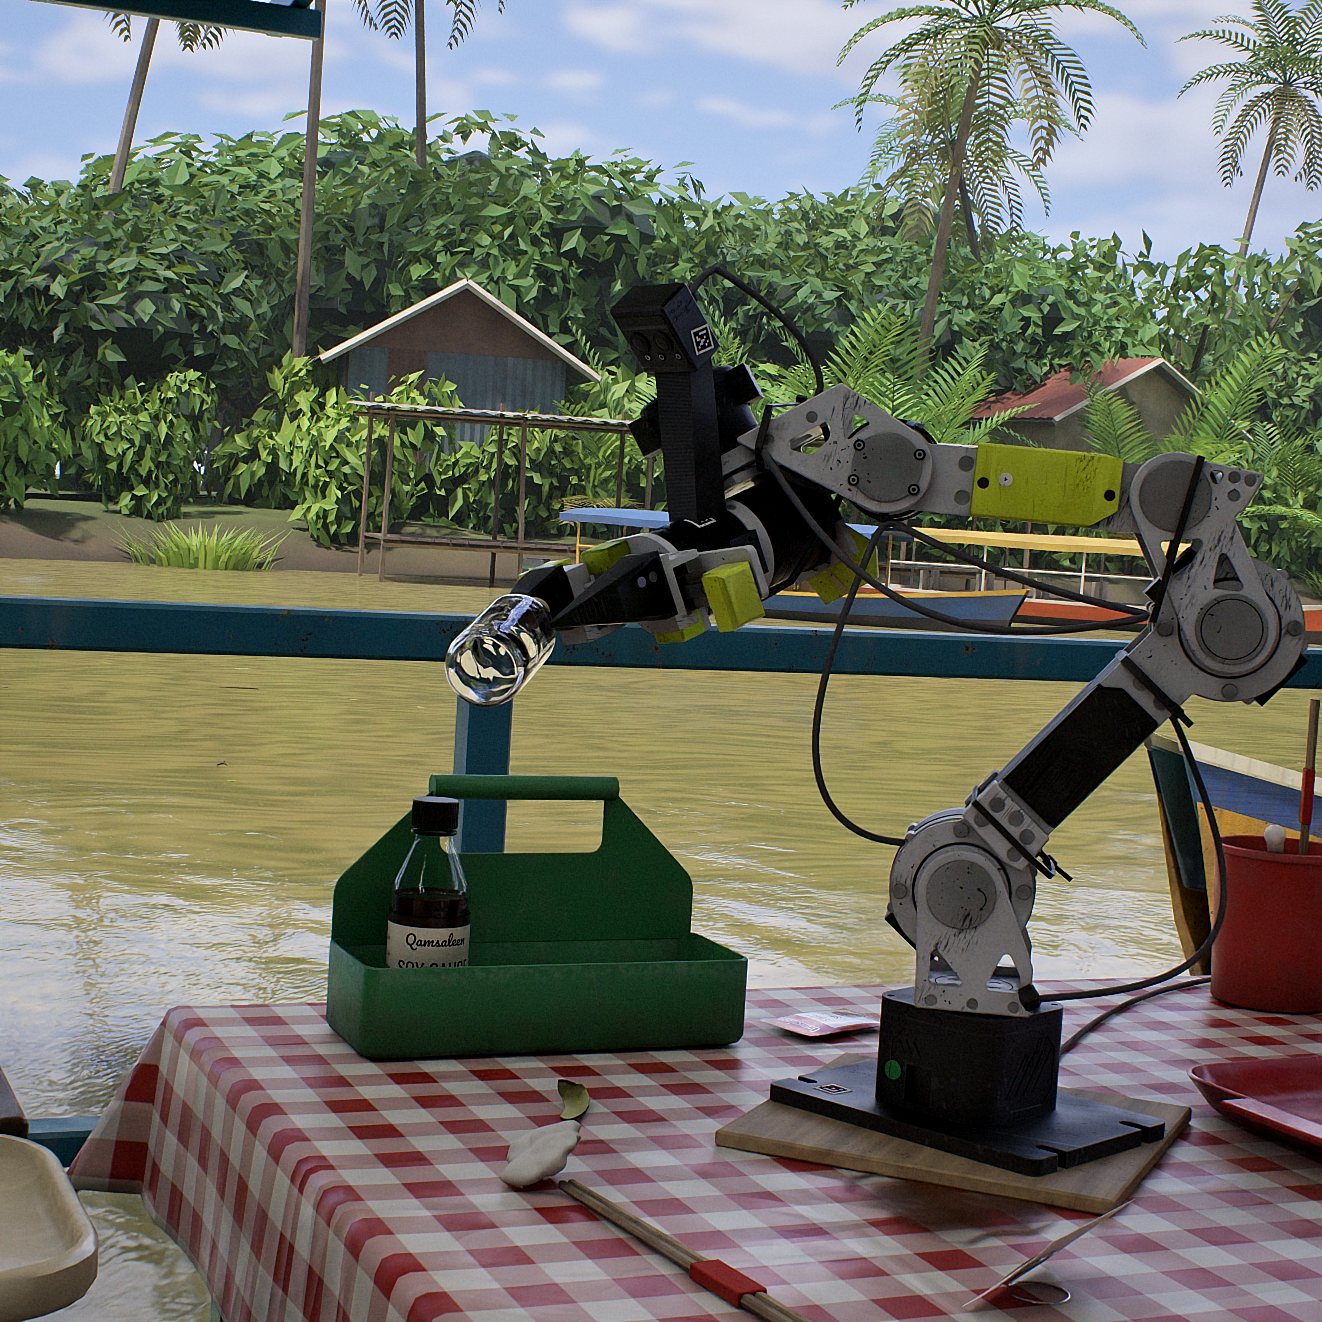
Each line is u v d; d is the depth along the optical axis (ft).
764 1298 3.118
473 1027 4.421
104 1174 4.721
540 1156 3.591
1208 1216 3.691
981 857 3.940
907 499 3.919
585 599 3.674
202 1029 4.526
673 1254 3.290
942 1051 3.970
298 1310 3.583
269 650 6.172
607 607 3.683
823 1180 3.760
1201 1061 4.791
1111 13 161.132
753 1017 4.947
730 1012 4.639
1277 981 5.313
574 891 4.806
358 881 4.616
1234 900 5.357
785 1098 4.114
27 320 151.969
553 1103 4.136
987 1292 3.148
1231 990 5.373
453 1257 3.270
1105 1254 3.464
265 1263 3.756
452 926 4.454
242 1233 3.928
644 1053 4.562
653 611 3.731
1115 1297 3.271
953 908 3.946
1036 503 3.909
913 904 3.997
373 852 4.623
